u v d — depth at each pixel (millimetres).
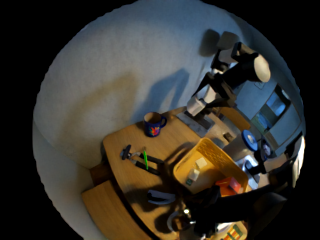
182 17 189
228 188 214
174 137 447
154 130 382
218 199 107
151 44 319
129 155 335
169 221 200
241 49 96
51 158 185
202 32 334
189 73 677
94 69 250
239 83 152
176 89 758
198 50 493
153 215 215
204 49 502
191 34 337
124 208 377
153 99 691
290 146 81
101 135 586
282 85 689
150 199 254
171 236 161
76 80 212
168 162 360
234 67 140
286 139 1062
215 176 342
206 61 642
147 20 165
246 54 88
